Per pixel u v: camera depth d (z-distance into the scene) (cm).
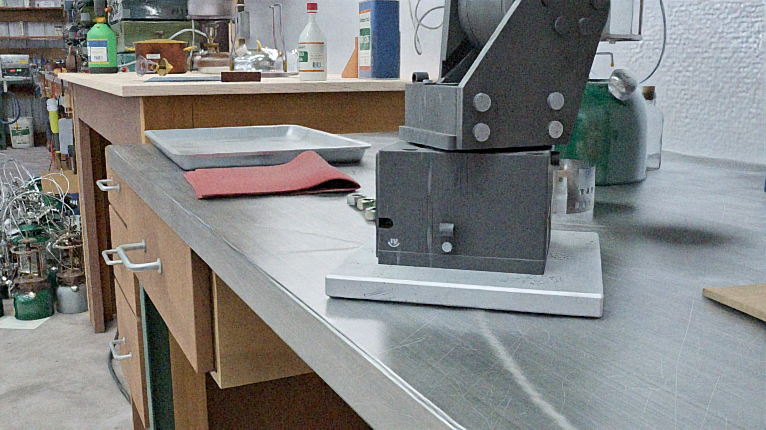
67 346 277.9
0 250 347.4
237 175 82.8
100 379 249.1
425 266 43.5
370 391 33.9
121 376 251.7
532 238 41.8
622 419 27.8
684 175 87.7
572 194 65.2
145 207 96.8
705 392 30.0
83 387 242.8
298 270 47.8
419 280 40.9
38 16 949.0
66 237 311.8
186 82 144.1
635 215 64.8
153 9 316.5
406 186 43.0
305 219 63.2
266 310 47.3
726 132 103.7
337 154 96.8
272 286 45.7
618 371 32.1
